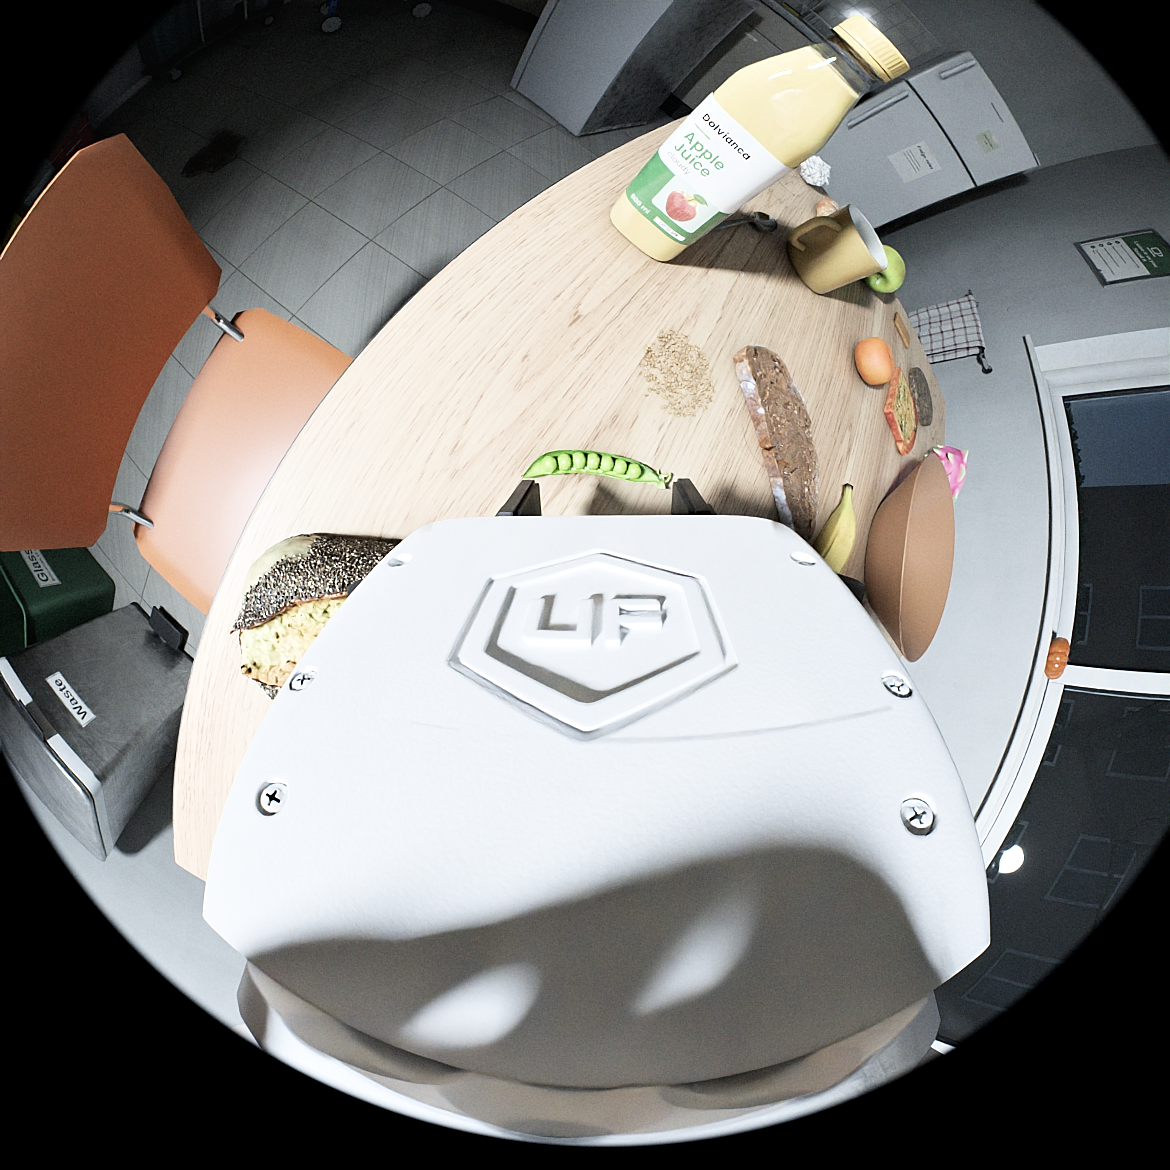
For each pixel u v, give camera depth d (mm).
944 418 617
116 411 159
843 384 375
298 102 517
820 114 101
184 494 287
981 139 457
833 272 315
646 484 248
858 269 294
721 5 422
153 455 479
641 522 85
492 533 80
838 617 51
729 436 283
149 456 471
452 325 193
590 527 82
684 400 264
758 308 310
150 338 176
